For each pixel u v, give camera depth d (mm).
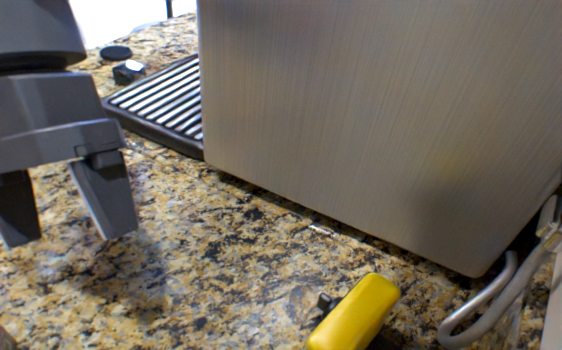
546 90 272
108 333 339
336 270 417
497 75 278
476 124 307
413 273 431
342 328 296
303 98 356
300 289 395
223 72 374
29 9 276
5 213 316
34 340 327
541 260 302
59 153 265
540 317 307
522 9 248
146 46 664
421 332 383
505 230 357
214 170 490
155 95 536
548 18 246
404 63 299
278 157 414
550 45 254
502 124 299
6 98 268
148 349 335
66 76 288
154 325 350
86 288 363
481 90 289
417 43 287
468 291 423
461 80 290
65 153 266
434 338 381
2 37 265
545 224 262
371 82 320
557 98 272
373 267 426
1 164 276
